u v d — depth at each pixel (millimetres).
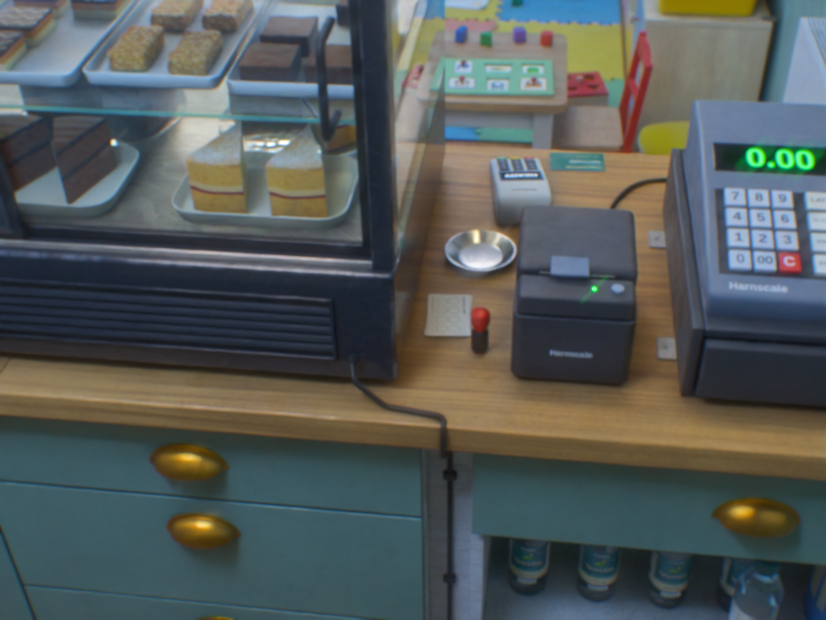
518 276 1250
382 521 1385
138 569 1517
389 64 1036
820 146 1315
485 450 1236
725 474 1253
